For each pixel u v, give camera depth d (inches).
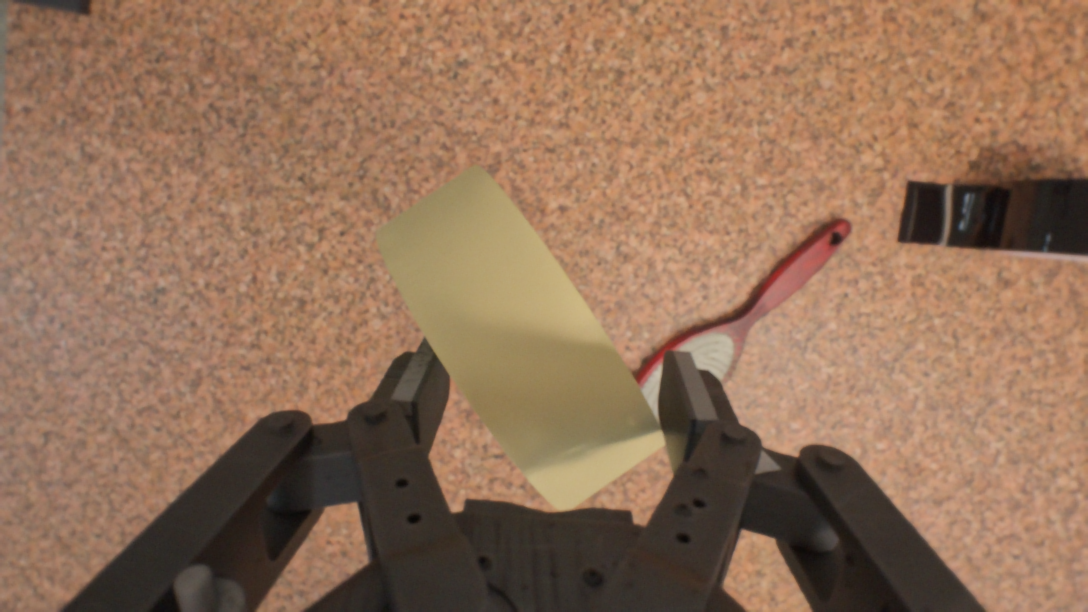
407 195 18.09
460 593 2.97
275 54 17.66
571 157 17.68
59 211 18.70
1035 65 16.67
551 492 6.12
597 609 3.24
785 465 4.79
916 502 18.72
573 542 3.74
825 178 17.41
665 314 18.23
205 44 17.72
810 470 4.44
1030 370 17.94
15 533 20.48
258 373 19.17
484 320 5.55
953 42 16.69
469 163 17.85
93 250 18.84
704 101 17.26
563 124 17.55
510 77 17.43
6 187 18.67
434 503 3.70
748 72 17.08
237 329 18.98
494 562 3.57
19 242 18.92
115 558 3.44
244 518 3.94
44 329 19.31
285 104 17.86
